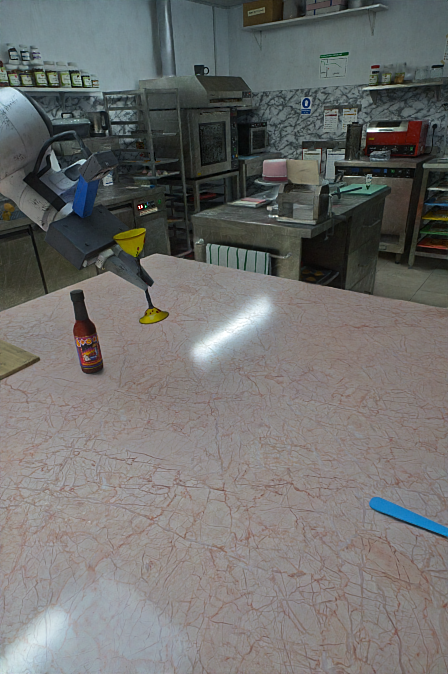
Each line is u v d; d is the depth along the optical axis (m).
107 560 0.533
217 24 4.685
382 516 0.572
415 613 0.465
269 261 2.065
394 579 0.498
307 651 0.437
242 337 1.029
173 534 0.561
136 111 4.080
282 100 4.792
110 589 0.501
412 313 1.104
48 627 0.469
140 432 0.740
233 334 1.044
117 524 0.578
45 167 0.683
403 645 0.439
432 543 0.536
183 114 3.813
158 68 4.176
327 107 4.548
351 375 0.867
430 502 0.589
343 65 4.318
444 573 0.502
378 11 3.986
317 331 1.040
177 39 4.285
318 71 4.471
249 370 0.899
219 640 0.449
